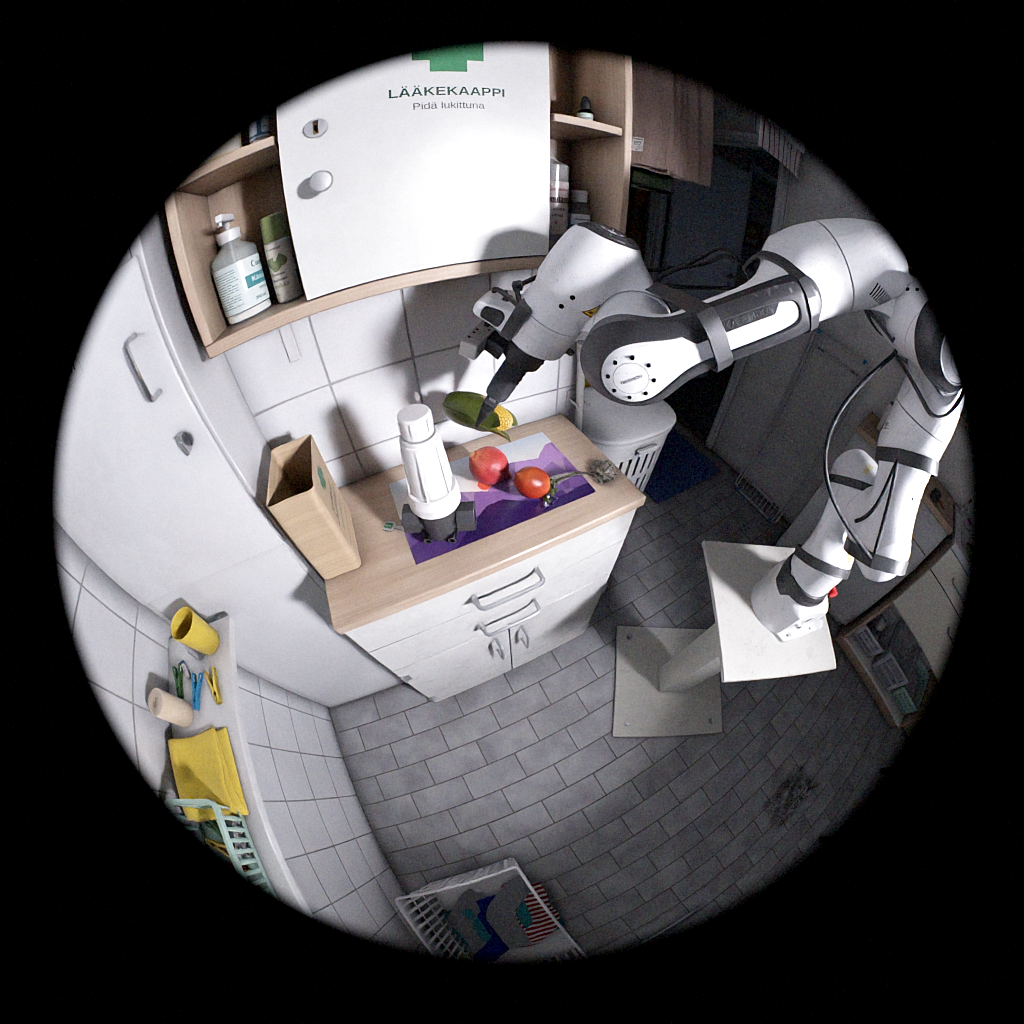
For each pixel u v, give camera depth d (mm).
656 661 1188
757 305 213
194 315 232
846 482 389
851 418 1072
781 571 552
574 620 1029
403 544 570
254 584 515
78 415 162
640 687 1125
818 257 175
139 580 347
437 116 202
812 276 184
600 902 574
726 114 629
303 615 639
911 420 225
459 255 350
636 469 1329
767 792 754
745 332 235
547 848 750
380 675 1029
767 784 778
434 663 767
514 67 166
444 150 241
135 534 306
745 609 617
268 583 531
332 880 403
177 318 230
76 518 213
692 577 1441
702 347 258
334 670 870
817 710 927
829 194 594
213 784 265
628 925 478
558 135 318
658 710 1058
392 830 774
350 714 1061
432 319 523
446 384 627
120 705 216
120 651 274
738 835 662
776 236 207
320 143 175
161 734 279
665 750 961
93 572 265
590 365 309
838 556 421
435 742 1017
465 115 211
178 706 319
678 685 1009
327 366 490
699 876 578
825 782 687
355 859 557
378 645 584
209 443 319
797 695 1000
